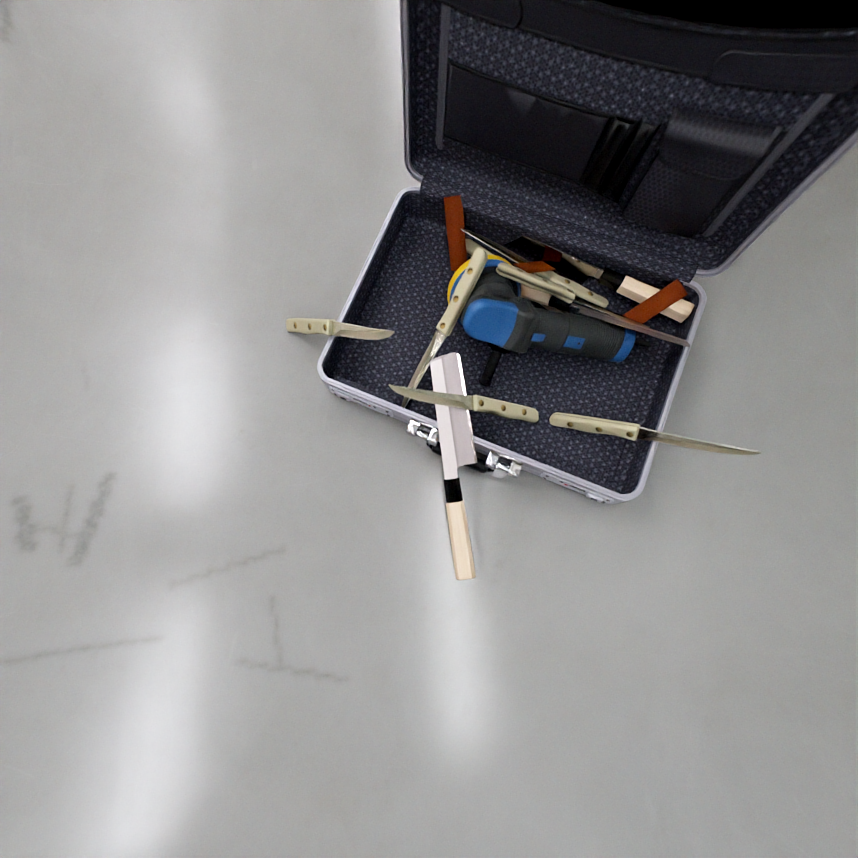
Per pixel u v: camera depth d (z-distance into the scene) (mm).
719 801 611
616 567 667
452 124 661
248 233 789
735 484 691
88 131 826
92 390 731
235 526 684
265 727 628
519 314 622
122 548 680
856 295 751
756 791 614
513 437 705
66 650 653
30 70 843
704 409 716
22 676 648
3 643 657
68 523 688
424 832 603
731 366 731
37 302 763
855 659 644
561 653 643
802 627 651
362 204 800
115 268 776
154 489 698
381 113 837
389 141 826
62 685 645
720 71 520
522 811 606
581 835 602
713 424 711
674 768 616
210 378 735
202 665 645
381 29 871
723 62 515
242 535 682
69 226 791
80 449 712
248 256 780
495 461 642
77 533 685
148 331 752
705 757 619
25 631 659
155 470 704
